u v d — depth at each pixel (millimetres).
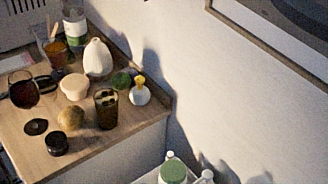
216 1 881
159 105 1312
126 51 1417
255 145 1014
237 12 840
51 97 1316
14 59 1431
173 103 1290
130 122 1251
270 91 878
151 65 1302
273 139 942
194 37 1030
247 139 1031
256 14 797
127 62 1408
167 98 1271
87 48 1318
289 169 942
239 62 923
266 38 803
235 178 1170
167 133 1432
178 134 1360
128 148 1305
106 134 1211
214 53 988
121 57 1433
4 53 1471
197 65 1075
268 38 799
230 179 1197
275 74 841
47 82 1345
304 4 692
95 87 1361
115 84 1290
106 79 1384
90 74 1357
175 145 1419
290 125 872
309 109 804
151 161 1468
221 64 984
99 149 1177
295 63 764
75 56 1478
